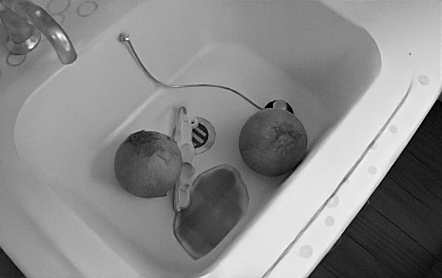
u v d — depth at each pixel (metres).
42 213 0.405
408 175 1.258
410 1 0.520
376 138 0.439
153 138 0.507
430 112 1.347
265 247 0.391
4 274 0.937
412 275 1.133
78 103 0.516
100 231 0.424
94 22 0.500
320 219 0.405
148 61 0.569
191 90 0.611
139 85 0.579
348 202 0.412
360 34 0.501
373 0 0.518
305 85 0.606
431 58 0.482
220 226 0.531
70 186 0.517
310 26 0.544
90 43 0.489
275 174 0.522
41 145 0.487
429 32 0.499
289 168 0.519
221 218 0.535
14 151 0.432
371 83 0.476
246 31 0.619
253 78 0.618
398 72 0.468
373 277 1.135
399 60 0.475
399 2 0.518
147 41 0.550
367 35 0.494
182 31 0.588
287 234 0.396
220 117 0.593
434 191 1.235
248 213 0.537
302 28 0.554
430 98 0.459
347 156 0.427
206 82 0.616
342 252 1.167
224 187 0.552
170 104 0.602
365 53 0.506
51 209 0.407
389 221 1.200
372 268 1.146
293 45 0.580
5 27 0.461
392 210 1.214
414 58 0.482
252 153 0.510
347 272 1.144
